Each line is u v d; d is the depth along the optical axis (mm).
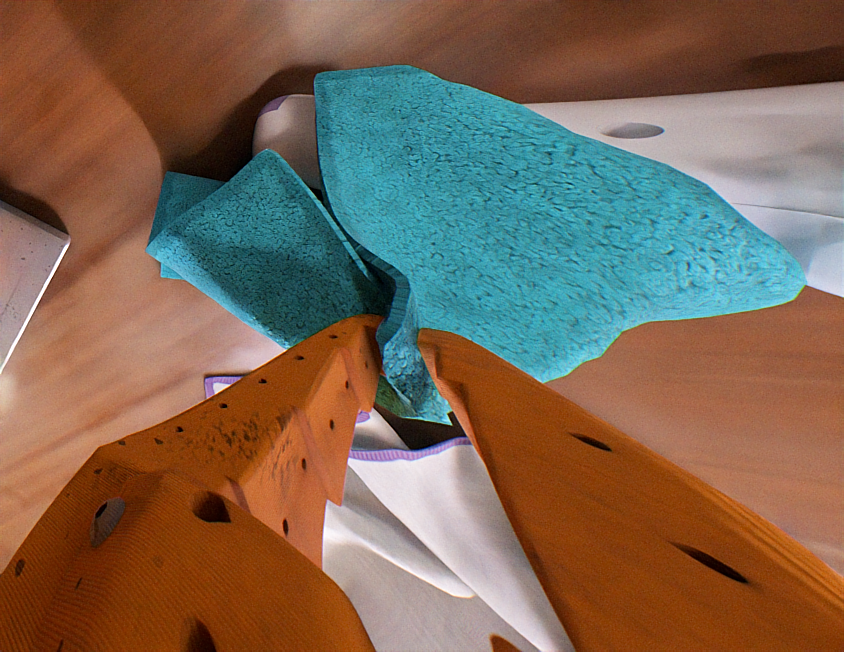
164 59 193
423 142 129
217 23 184
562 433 70
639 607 57
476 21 168
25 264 228
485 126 126
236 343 230
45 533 63
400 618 243
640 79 169
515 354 100
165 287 228
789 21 164
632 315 111
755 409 196
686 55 167
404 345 88
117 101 203
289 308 116
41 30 200
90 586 51
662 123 129
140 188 214
